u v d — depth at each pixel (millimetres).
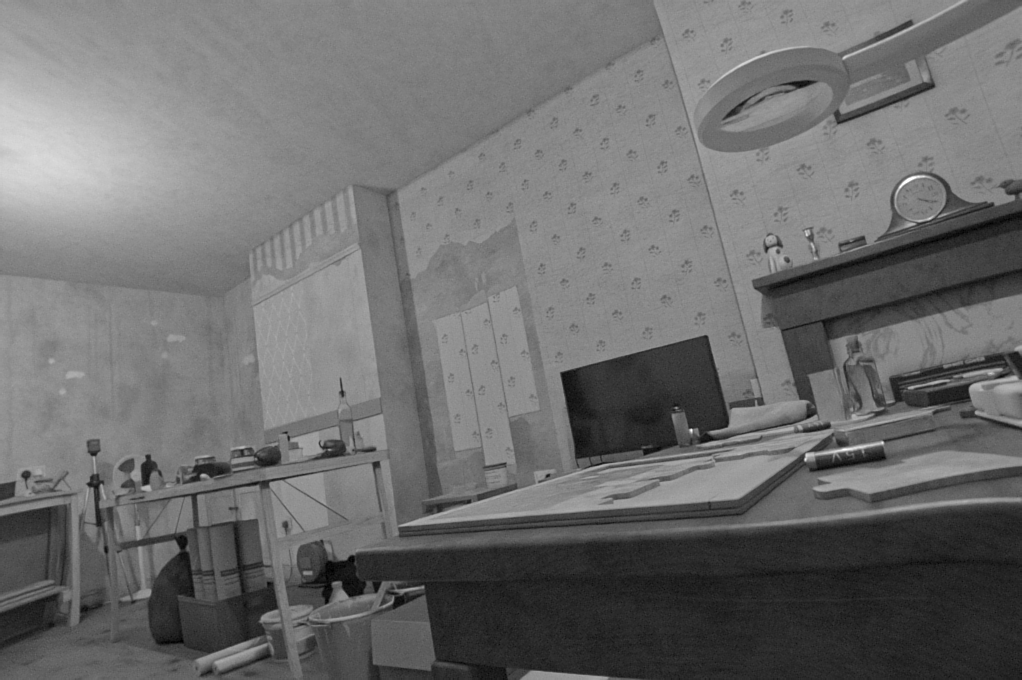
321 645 1656
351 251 3650
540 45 2712
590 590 288
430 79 2816
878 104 1906
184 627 2377
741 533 218
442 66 2737
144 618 3132
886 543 188
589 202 2960
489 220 3365
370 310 3541
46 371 3970
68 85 2318
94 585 3878
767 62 381
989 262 1618
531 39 2658
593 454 2549
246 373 4939
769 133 479
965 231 1656
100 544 3974
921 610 203
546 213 3120
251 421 4852
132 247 3935
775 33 2148
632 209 2811
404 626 1508
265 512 1813
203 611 2261
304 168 3409
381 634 1548
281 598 1756
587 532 263
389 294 3715
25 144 2636
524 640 311
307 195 3740
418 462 3544
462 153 3522
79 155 2772
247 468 2159
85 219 3398
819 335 1920
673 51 2407
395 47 2545
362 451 2196
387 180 3734
